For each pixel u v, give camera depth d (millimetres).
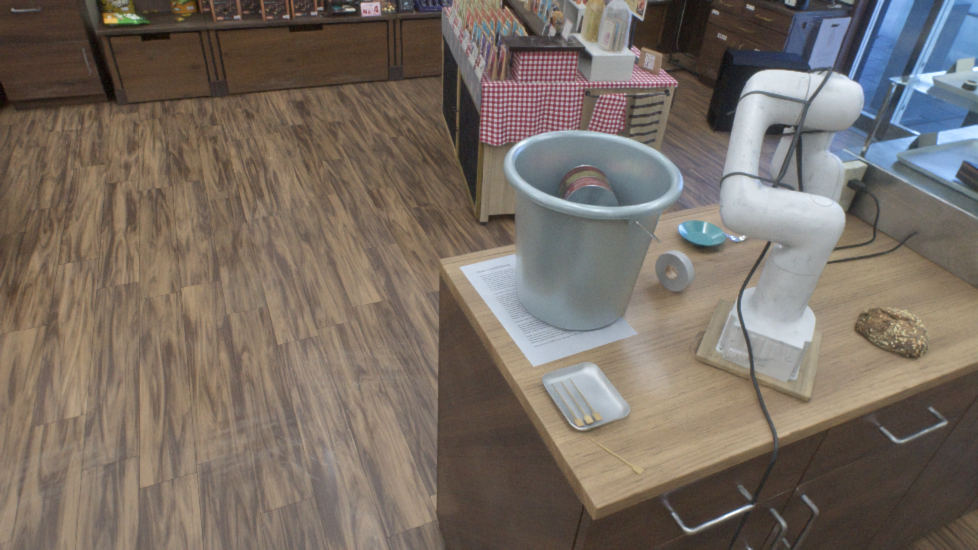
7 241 2745
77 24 3664
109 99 4045
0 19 3508
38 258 2659
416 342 2373
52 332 2307
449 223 3067
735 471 958
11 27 3548
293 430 2011
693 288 1224
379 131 3882
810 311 1043
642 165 1099
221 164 3423
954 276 1309
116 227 2879
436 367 2273
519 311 1137
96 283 2548
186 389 2124
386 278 2683
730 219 946
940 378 1070
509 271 1234
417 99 4340
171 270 2644
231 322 2405
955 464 1450
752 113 962
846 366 1068
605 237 958
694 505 967
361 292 2597
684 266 1167
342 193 3243
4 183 3135
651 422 944
